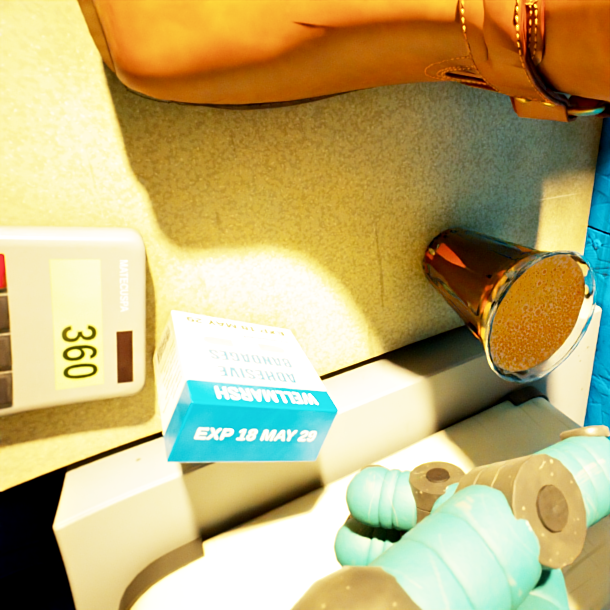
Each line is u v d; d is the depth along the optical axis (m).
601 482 0.088
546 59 0.189
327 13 0.208
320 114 0.303
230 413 0.232
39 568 1.198
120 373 0.273
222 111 0.272
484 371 0.425
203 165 0.277
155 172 0.265
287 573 0.296
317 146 0.308
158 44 0.198
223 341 0.285
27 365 0.251
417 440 0.408
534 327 0.326
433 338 0.437
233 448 0.240
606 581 0.295
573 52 0.176
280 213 0.311
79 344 0.258
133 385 0.280
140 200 0.266
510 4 0.177
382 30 0.209
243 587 0.289
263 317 0.330
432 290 0.404
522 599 0.070
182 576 0.297
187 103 0.239
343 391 0.370
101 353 0.265
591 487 0.086
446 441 0.397
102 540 0.288
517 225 0.432
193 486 0.307
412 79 0.252
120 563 0.299
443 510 0.076
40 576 1.185
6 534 1.035
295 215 0.317
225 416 0.231
